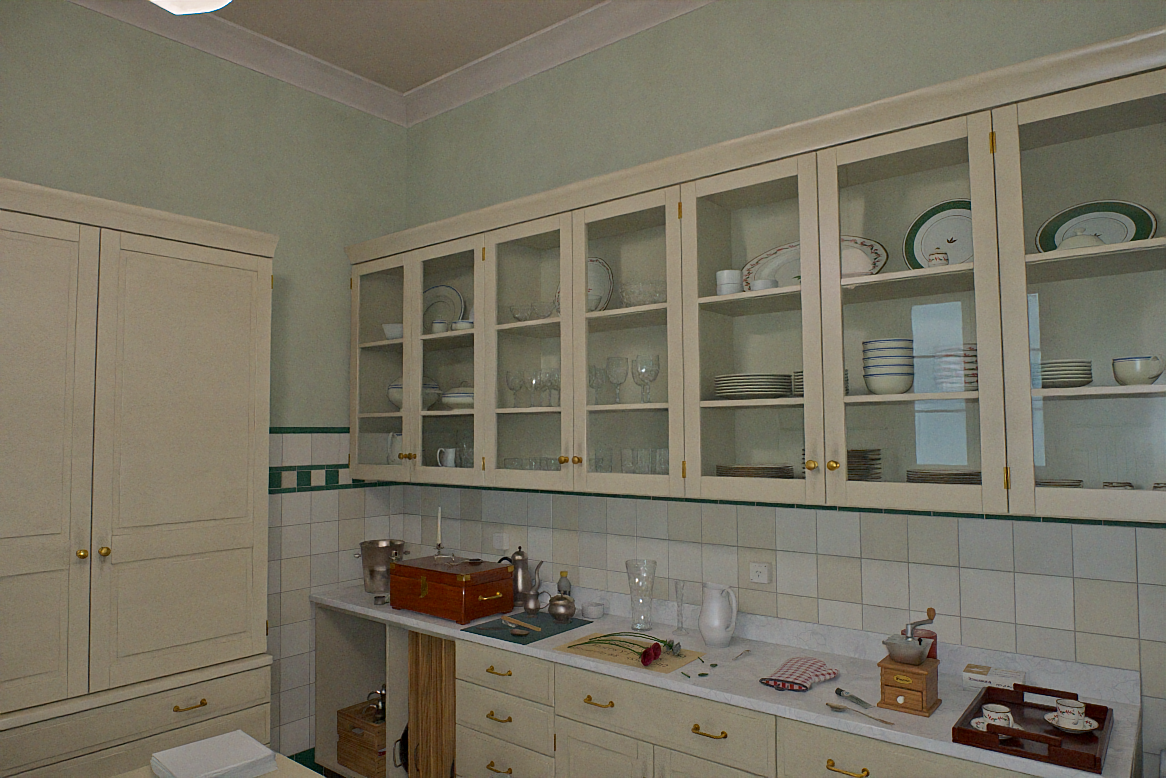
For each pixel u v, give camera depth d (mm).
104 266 2416
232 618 2699
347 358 3741
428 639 3115
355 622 3633
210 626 2636
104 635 2370
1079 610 2073
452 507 3720
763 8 2769
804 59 2660
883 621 2407
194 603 2597
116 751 2352
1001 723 1750
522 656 2627
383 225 3943
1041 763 1630
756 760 2059
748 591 2708
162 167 3082
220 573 2673
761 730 2054
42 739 2195
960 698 2042
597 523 3151
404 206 4055
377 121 3938
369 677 3680
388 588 3483
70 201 2318
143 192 3020
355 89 3793
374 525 3814
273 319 3442
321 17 3187
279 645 3388
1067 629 2088
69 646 2292
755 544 2699
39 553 2242
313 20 3209
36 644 2227
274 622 3375
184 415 2599
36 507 2244
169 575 2537
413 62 3593
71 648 2296
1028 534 2160
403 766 3117
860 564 2462
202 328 2660
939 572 2308
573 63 3348
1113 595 2024
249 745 1791
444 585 2960
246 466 2766
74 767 2256
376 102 3910
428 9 3139
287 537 3443
